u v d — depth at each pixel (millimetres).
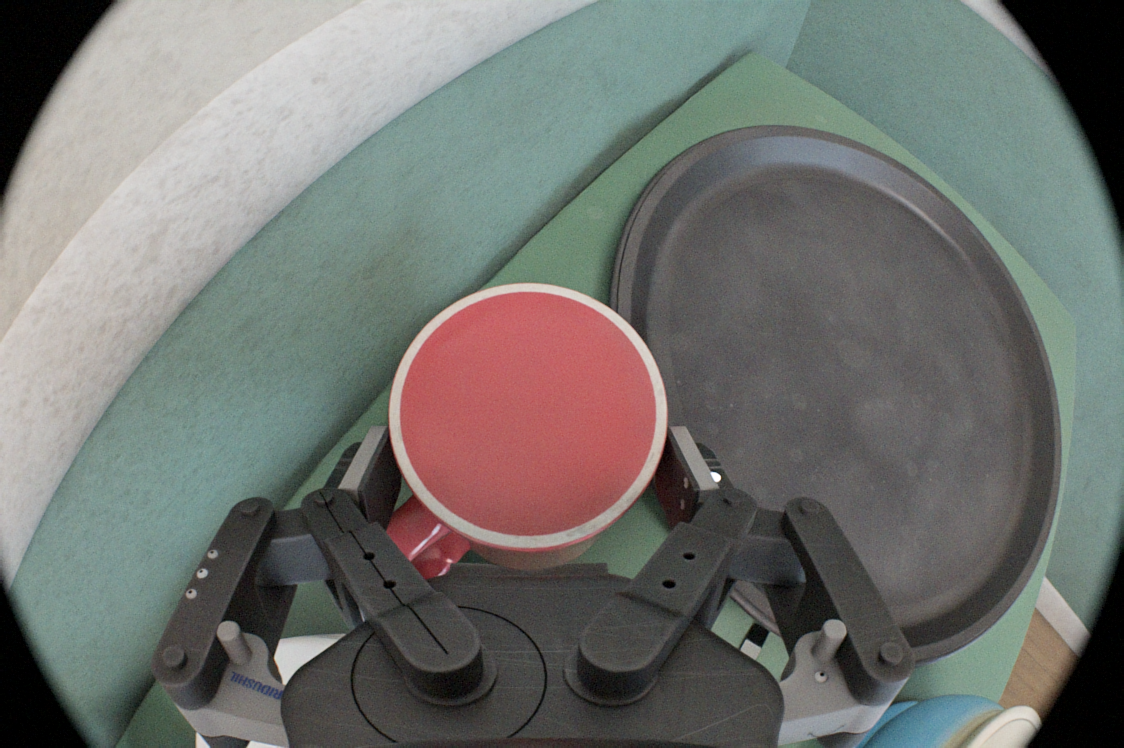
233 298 146
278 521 113
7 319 68
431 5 127
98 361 100
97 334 96
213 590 82
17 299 69
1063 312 312
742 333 272
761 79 373
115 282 95
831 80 567
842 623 81
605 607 79
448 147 194
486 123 203
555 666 78
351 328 217
